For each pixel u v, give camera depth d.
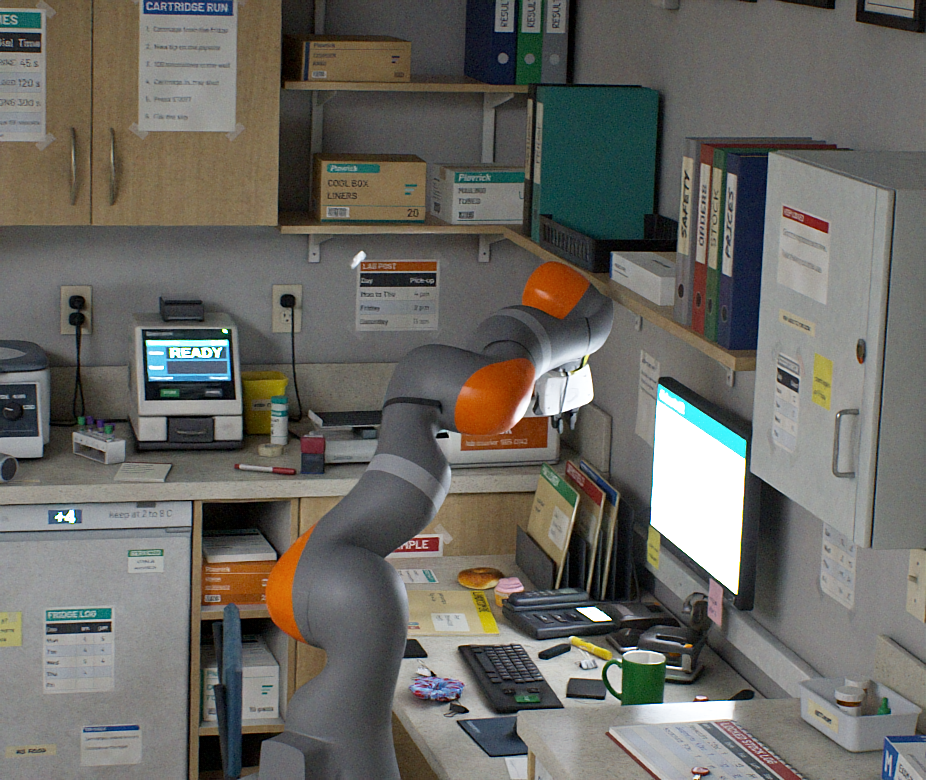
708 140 4.356
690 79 5.121
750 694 4.722
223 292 6.048
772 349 3.918
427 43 6.043
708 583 4.752
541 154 5.221
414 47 6.038
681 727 3.981
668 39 5.250
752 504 4.561
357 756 4.129
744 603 4.596
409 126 6.073
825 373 3.716
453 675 4.803
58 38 5.514
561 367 4.700
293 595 4.109
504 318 4.452
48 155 5.559
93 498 5.414
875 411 3.555
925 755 3.733
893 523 3.595
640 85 5.361
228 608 4.836
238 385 5.740
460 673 4.816
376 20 6.003
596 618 5.098
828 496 3.714
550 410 4.799
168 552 5.511
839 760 3.894
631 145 5.261
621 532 5.367
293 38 5.825
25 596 5.456
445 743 4.433
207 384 5.726
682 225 4.373
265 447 5.720
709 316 4.248
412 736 4.530
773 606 4.717
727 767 3.811
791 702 4.157
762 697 4.740
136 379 5.716
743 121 4.831
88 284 5.969
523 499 5.678
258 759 6.032
